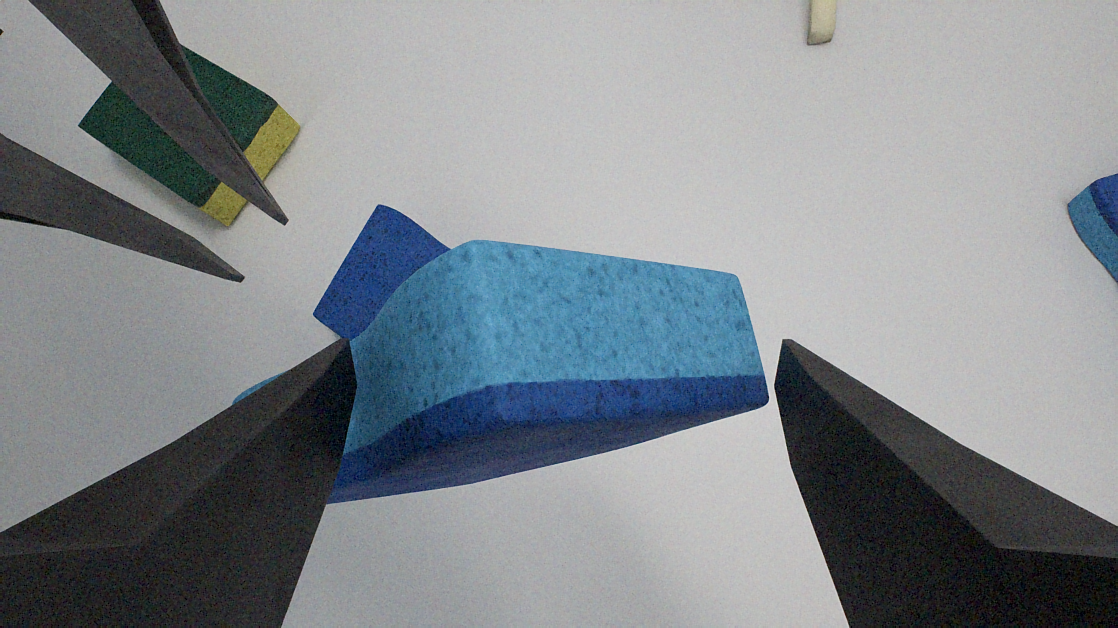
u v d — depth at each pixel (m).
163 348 0.380
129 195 0.411
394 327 0.111
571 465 0.333
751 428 0.326
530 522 0.328
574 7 0.406
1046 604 0.065
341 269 0.348
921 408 0.319
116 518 0.076
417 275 0.105
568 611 0.315
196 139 0.135
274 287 0.381
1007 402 0.314
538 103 0.391
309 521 0.110
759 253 0.349
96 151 0.424
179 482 0.083
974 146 0.350
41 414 0.379
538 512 0.329
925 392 0.320
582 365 0.103
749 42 0.384
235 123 0.374
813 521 0.112
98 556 0.067
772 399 0.329
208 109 0.153
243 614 0.093
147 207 0.407
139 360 0.380
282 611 0.103
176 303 0.387
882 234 0.344
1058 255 0.329
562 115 0.386
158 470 0.085
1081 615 0.061
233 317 0.379
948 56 0.365
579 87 0.390
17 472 0.371
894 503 0.089
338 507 0.342
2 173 0.126
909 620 0.088
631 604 0.312
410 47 0.413
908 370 0.324
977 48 0.365
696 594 0.310
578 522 0.325
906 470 0.086
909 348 0.327
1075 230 0.331
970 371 0.320
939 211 0.343
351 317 0.340
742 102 0.374
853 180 0.353
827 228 0.348
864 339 0.331
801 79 0.373
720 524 0.317
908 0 0.378
